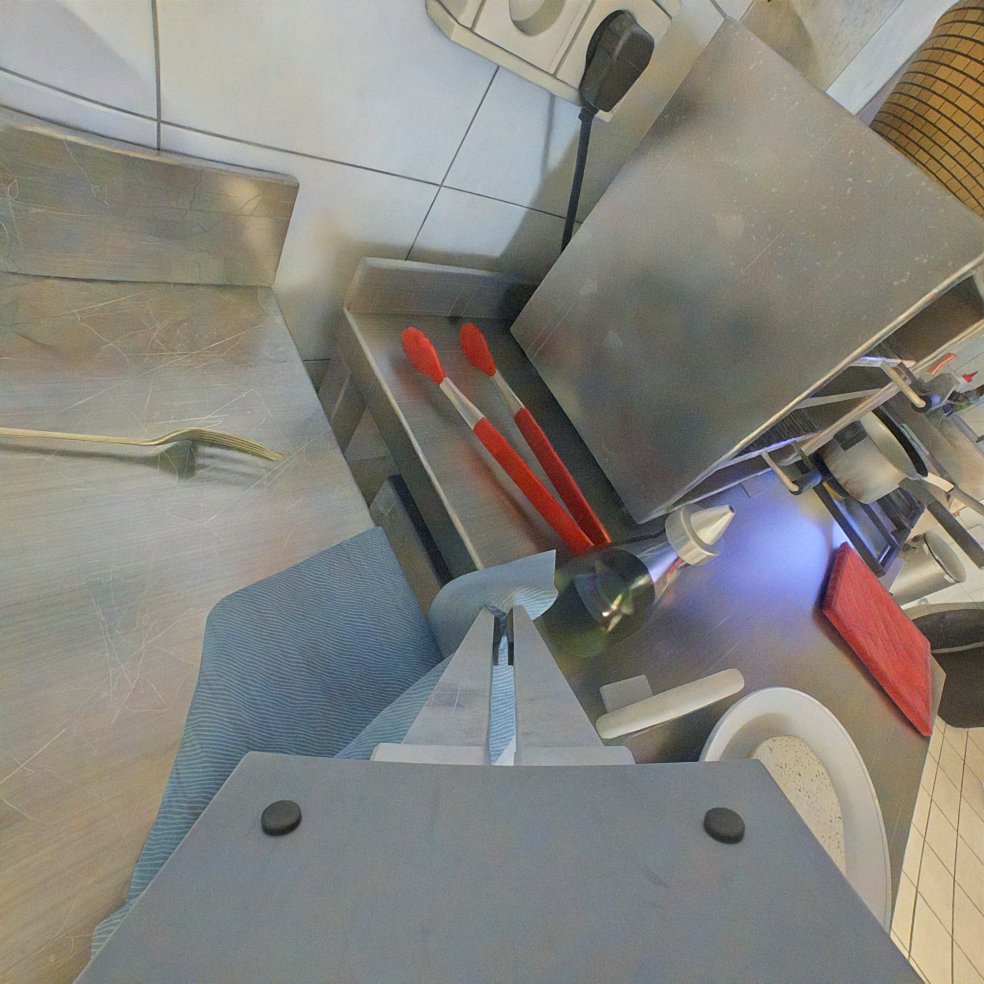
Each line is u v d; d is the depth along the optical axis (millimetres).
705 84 308
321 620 267
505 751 209
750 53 286
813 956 54
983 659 2163
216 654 220
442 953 54
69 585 214
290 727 226
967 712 2210
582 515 397
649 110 425
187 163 279
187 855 66
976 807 2031
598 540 390
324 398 472
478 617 187
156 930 56
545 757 103
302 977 51
